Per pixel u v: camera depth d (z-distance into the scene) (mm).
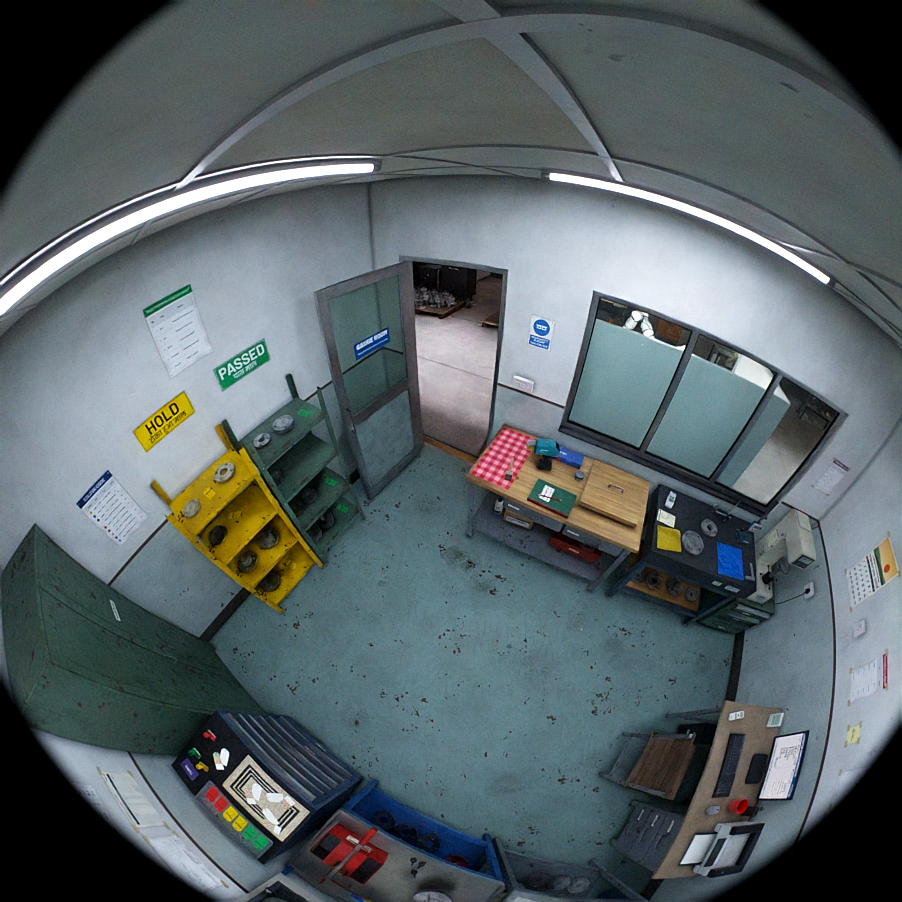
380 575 2468
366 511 2936
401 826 867
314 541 2474
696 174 334
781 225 349
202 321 1261
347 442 2866
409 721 1602
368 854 460
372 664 1906
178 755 581
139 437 1088
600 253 1462
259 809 495
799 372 1097
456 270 6471
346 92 176
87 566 777
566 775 1252
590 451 2331
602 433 2256
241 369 1619
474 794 1185
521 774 1295
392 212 1898
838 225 138
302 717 1497
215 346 1398
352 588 2357
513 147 505
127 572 1061
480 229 1716
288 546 2016
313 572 2422
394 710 1655
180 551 1465
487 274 8730
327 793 777
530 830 924
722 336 1325
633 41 62
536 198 1432
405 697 1739
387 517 2901
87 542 793
